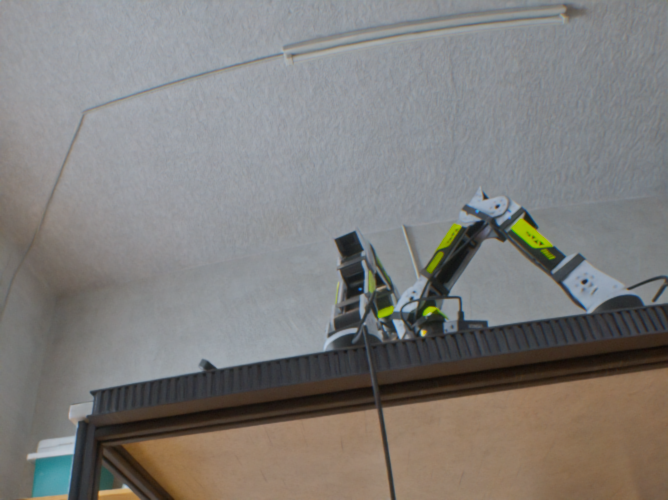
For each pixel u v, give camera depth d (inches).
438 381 26.15
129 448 35.15
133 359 121.65
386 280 47.02
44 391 125.58
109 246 124.05
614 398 28.67
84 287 136.35
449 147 97.03
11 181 106.86
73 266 129.60
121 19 77.61
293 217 115.70
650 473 38.68
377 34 76.96
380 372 25.66
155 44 81.80
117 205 113.34
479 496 42.35
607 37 71.48
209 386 28.30
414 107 90.14
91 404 31.77
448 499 42.84
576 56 75.90
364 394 27.11
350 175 105.20
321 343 108.27
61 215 115.64
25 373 122.40
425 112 90.83
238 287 122.34
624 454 35.45
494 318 98.90
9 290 116.02
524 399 29.10
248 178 106.83
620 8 66.42
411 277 109.39
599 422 31.27
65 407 121.28
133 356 122.07
